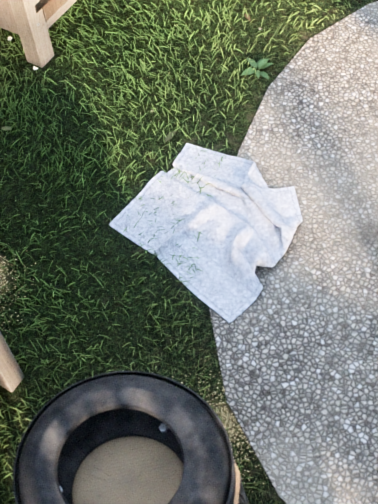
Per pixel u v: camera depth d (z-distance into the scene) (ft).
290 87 8.059
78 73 8.388
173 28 8.545
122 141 7.867
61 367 6.740
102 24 8.736
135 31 8.639
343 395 6.423
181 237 7.237
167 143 7.829
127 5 8.837
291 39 8.362
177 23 8.653
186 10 8.747
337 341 6.661
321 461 6.167
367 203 7.308
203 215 7.283
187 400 4.796
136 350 6.770
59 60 8.509
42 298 7.081
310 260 7.059
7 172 7.785
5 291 7.143
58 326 6.933
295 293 6.911
